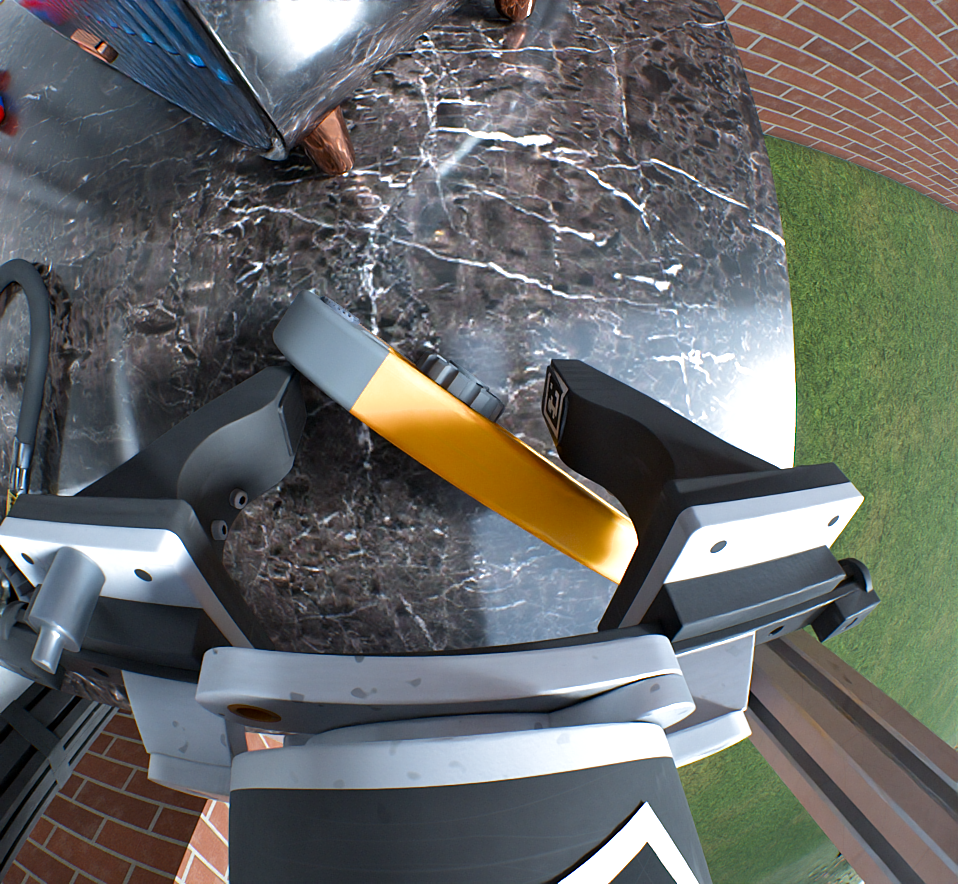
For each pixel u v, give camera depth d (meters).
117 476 0.065
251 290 0.140
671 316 0.160
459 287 0.149
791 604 0.064
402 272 0.146
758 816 1.471
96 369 0.134
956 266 1.095
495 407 0.115
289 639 0.162
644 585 0.069
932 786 0.058
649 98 0.144
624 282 0.156
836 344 1.048
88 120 0.109
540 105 0.141
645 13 0.135
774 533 0.061
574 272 0.153
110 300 0.130
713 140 0.150
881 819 0.061
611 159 0.147
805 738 0.110
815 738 0.105
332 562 0.159
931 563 1.312
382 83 0.132
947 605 1.427
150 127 0.119
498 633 0.172
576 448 0.111
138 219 0.126
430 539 0.162
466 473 0.103
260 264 0.139
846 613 0.062
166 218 0.129
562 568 0.171
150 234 0.129
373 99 0.133
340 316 0.100
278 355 0.145
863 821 0.071
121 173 0.120
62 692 0.207
